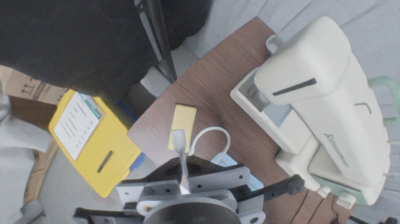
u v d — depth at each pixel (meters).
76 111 0.461
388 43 0.186
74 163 0.432
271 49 0.429
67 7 0.110
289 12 0.357
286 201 0.395
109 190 0.467
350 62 0.124
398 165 0.326
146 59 0.486
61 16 0.112
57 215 0.604
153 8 0.211
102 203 0.822
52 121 0.412
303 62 0.114
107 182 0.475
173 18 0.420
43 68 0.133
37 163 0.490
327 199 0.442
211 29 0.707
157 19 0.246
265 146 0.394
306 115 0.169
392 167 0.363
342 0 0.214
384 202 0.536
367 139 0.124
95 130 0.488
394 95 0.101
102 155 0.485
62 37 0.140
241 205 0.080
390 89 0.104
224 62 0.390
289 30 0.406
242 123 0.385
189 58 1.135
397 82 0.214
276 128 0.311
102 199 0.829
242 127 0.384
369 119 0.125
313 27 0.120
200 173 0.092
